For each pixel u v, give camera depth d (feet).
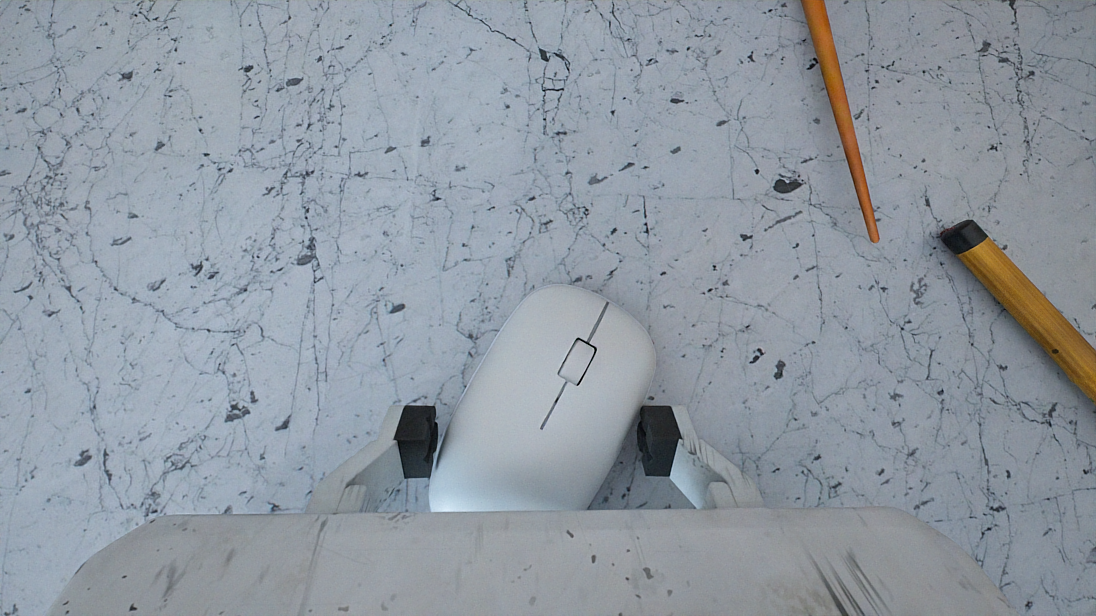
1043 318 0.599
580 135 0.661
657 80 0.681
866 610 0.330
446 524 0.373
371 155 0.643
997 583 0.582
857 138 0.678
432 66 0.670
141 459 0.565
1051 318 0.596
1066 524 0.597
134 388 0.578
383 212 0.630
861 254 0.648
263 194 0.627
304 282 0.609
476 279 0.620
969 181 0.674
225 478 0.565
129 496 0.557
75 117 0.635
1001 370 0.628
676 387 0.606
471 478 0.483
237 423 0.576
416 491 0.572
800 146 0.672
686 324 0.621
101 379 0.579
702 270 0.635
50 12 0.659
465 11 0.687
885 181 0.669
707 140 0.668
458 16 0.685
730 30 0.700
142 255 0.607
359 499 0.416
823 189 0.662
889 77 0.698
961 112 0.693
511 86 0.669
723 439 0.598
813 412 0.608
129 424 0.571
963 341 0.633
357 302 0.608
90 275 0.600
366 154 0.643
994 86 0.703
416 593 0.328
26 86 0.639
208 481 0.564
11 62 0.644
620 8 0.699
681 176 0.657
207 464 0.567
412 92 0.661
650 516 0.387
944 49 0.710
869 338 0.628
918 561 0.360
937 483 0.599
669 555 0.358
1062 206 0.674
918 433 0.609
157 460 0.565
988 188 0.674
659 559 0.355
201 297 0.601
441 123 0.655
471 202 0.637
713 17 0.703
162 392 0.579
